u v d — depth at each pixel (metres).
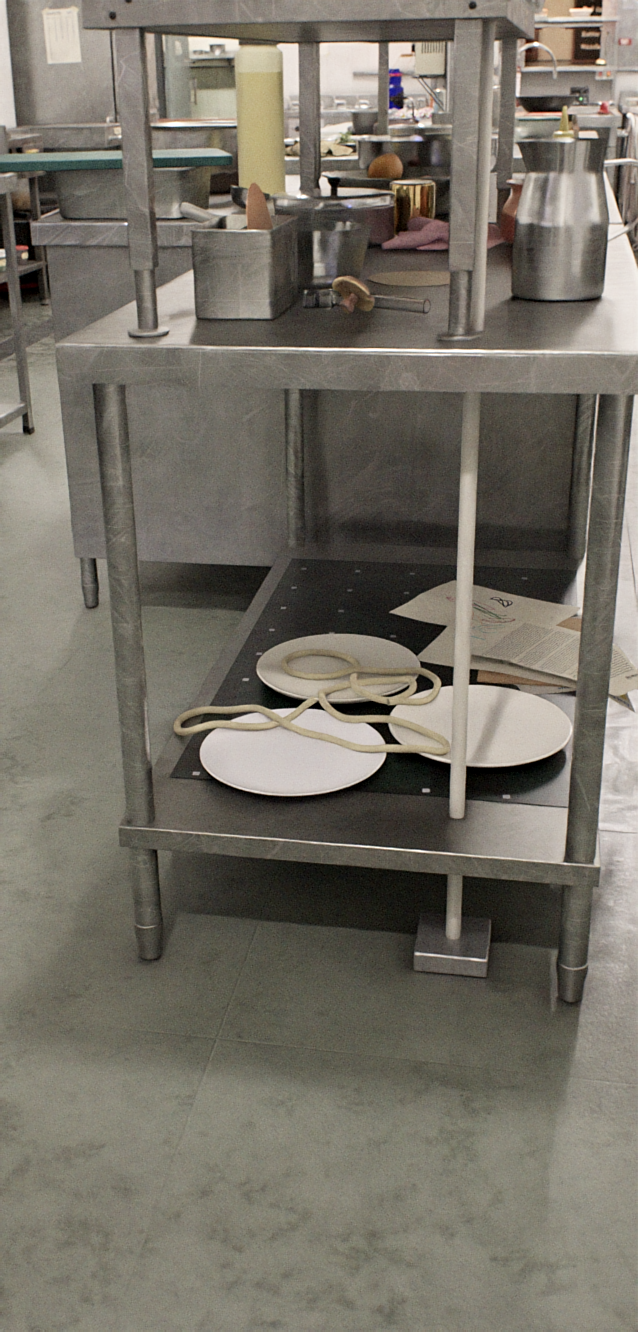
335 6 1.362
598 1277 1.378
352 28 1.704
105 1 1.399
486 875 1.719
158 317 1.673
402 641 2.357
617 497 1.505
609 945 1.900
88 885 2.063
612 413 1.468
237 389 2.855
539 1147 1.548
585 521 2.711
